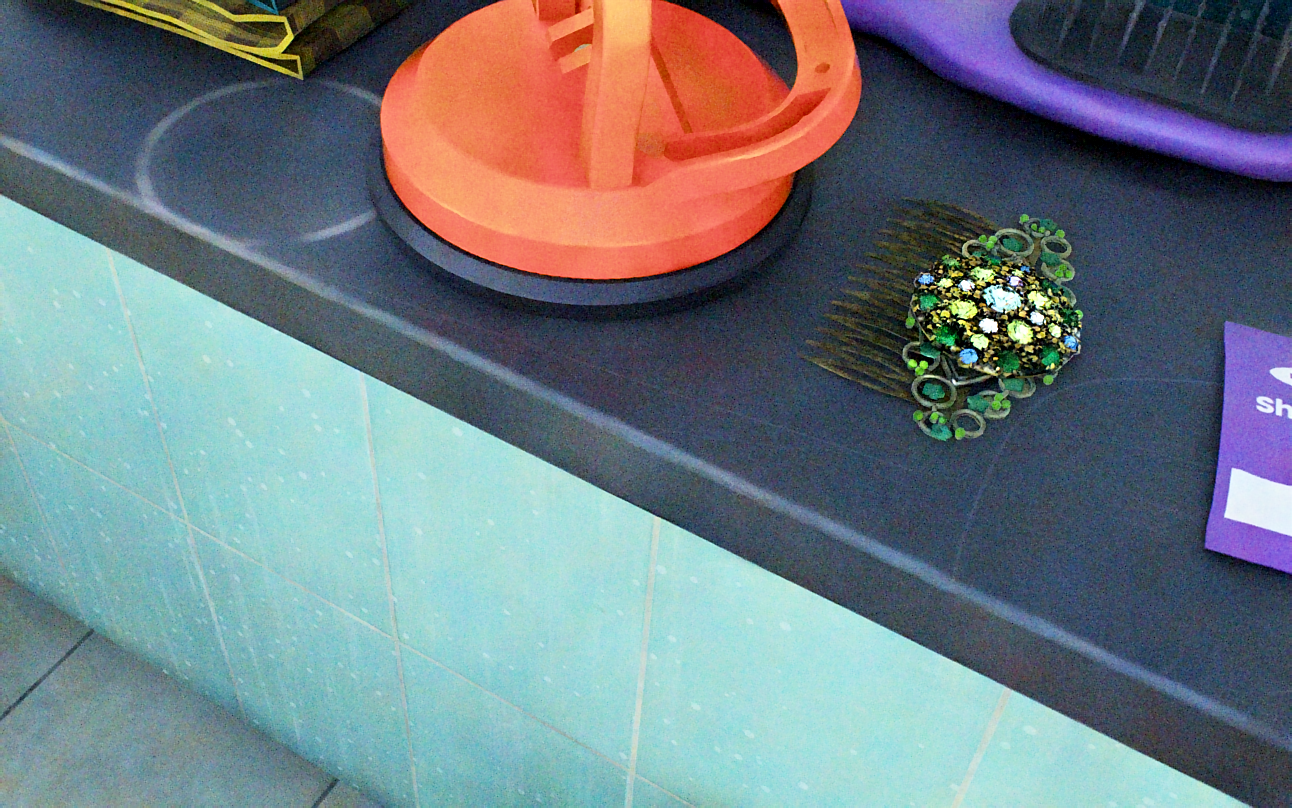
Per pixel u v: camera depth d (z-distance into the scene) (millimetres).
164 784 1226
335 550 958
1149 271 351
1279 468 298
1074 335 328
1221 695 263
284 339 819
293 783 1233
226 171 358
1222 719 262
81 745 1247
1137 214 368
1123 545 288
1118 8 402
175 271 358
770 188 333
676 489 305
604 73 283
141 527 1112
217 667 1221
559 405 309
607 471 314
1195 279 350
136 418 991
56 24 401
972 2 405
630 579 787
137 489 1068
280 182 356
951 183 372
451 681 992
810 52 321
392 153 334
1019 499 295
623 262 319
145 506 1081
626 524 755
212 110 376
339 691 1111
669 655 817
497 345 318
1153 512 295
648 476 307
